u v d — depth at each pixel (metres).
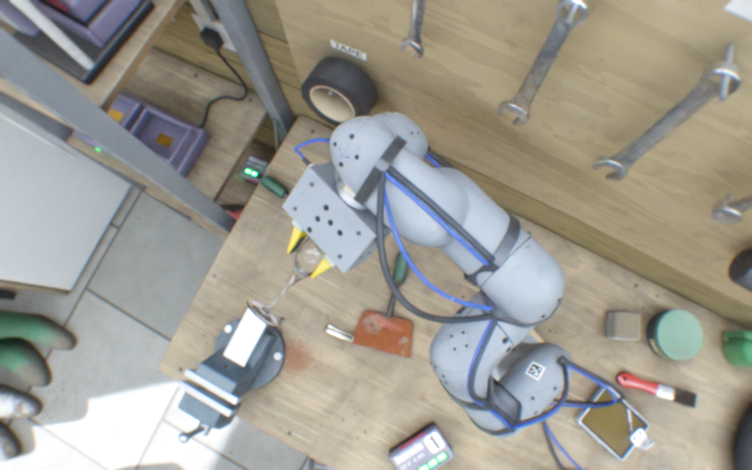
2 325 1.561
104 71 0.582
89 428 1.752
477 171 0.911
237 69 0.995
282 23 0.686
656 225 0.710
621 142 0.563
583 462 0.896
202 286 0.980
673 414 0.914
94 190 1.719
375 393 0.931
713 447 0.898
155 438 1.746
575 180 0.713
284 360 0.946
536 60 0.443
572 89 0.519
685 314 0.907
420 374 0.939
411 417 0.920
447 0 0.482
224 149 1.027
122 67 0.583
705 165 0.517
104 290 1.877
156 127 0.992
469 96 0.641
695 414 0.913
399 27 0.568
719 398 0.920
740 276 0.583
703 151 0.497
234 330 0.885
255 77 0.885
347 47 0.669
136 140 0.620
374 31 0.600
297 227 0.625
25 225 1.463
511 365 0.752
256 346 0.873
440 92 0.668
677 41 0.384
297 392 0.932
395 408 0.924
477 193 0.486
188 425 1.758
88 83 0.570
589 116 0.549
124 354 1.819
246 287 0.979
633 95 0.476
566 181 0.730
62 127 1.006
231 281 0.982
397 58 0.637
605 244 0.929
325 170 0.593
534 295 0.447
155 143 0.983
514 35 0.484
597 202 0.742
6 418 1.759
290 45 0.742
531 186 0.811
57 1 0.518
